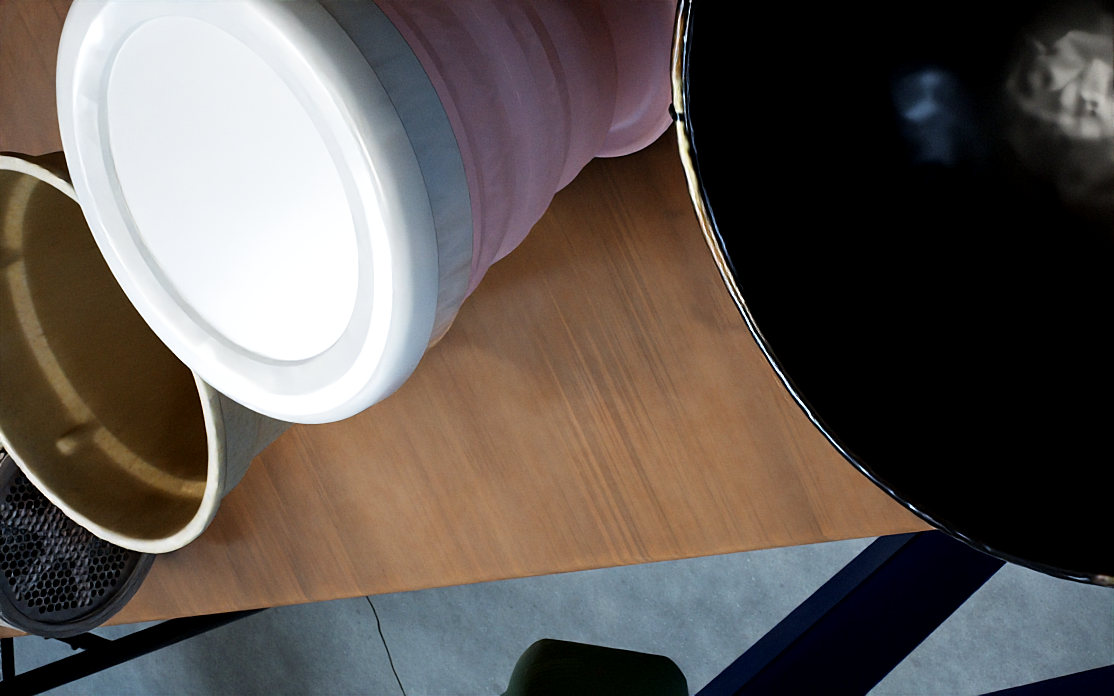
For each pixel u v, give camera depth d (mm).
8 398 479
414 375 507
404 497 532
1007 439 319
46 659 2814
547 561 504
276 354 369
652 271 437
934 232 339
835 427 311
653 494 467
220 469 422
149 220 378
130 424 485
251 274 364
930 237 338
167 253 379
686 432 451
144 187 374
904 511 418
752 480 444
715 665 1882
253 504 582
